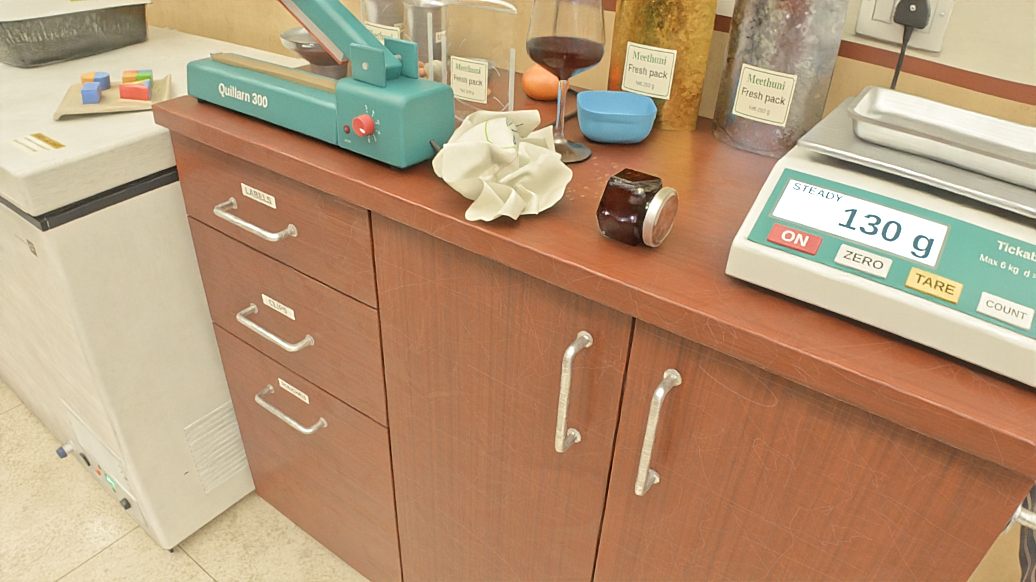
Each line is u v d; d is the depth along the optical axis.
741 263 0.560
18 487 1.416
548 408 0.725
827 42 0.769
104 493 1.425
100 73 1.112
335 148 0.794
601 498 0.738
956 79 0.773
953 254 0.500
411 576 1.101
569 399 0.700
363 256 0.802
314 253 0.859
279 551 1.349
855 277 0.514
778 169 0.583
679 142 0.879
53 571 1.252
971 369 0.491
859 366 0.488
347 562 1.236
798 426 0.554
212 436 1.283
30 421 1.587
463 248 0.696
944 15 0.745
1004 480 0.466
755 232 0.555
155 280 1.073
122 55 1.386
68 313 0.972
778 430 0.567
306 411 1.064
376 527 1.097
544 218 0.667
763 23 0.791
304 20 0.772
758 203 0.570
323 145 0.800
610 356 0.641
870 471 0.531
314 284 0.891
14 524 1.337
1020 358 0.458
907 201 0.536
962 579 0.519
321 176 0.749
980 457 0.451
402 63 0.753
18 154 0.899
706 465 0.630
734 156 0.847
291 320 0.967
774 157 0.849
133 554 1.302
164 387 1.156
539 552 0.853
